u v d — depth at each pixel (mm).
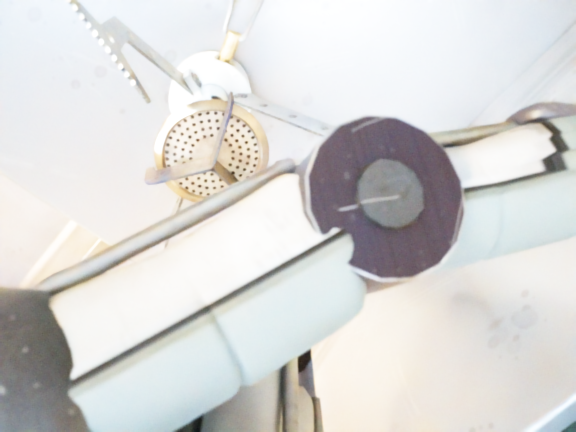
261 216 56
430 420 212
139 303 51
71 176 290
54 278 55
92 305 51
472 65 285
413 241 57
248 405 67
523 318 207
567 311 194
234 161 212
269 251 54
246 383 57
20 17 249
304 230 55
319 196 55
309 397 98
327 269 54
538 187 63
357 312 59
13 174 285
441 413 210
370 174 57
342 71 280
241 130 207
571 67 263
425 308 249
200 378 50
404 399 228
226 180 203
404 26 272
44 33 254
